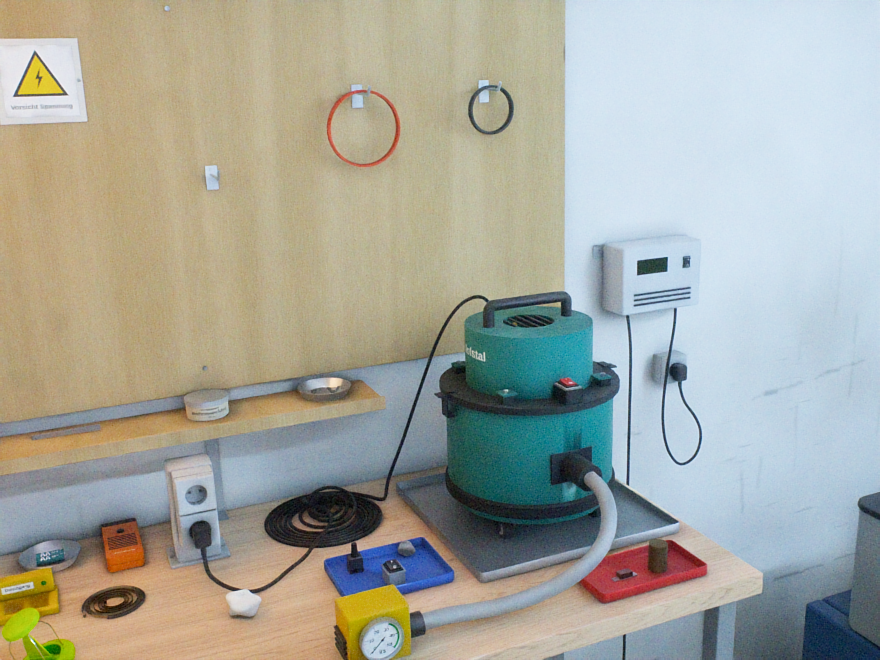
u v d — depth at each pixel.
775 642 2.732
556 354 1.679
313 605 1.573
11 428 1.736
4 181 1.619
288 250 1.850
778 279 2.407
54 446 1.673
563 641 1.478
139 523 1.878
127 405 1.813
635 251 2.098
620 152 2.126
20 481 1.765
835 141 2.375
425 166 1.925
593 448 1.720
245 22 1.717
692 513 2.479
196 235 1.772
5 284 1.658
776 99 2.269
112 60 1.642
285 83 1.772
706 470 2.463
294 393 1.918
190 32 1.683
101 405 1.775
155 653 1.453
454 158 1.947
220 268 1.805
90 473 1.815
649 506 1.864
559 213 2.079
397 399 2.046
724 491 2.507
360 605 1.403
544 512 1.704
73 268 1.697
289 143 1.801
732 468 2.499
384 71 1.843
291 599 1.593
